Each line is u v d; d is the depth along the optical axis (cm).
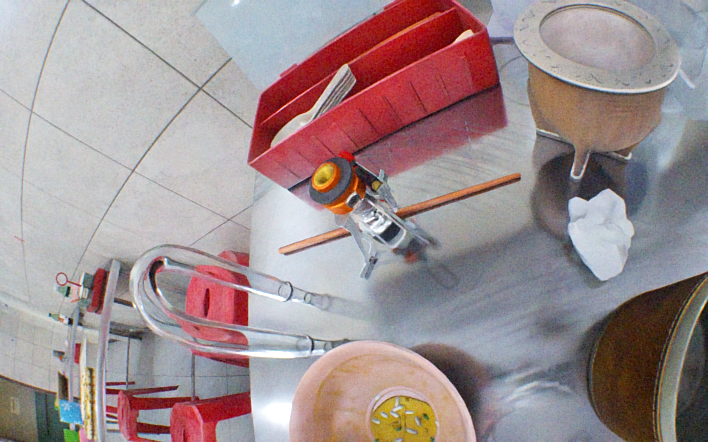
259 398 23.8
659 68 6.8
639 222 13.1
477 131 22.4
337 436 16.3
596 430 10.3
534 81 12.7
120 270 84.5
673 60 6.3
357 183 18.2
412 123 26.7
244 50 37.0
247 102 45.5
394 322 20.2
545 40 12.5
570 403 12.0
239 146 54.1
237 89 42.8
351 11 34.5
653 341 6.2
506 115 21.4
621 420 7.1
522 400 13.6
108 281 76.8
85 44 25.8
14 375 140.9
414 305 19.9
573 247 15.3
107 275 79.8
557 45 13.2
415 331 19.1
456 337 17.4
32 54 20.6
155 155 50.8
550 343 14.1
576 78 9.1
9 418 127.2
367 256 22.4
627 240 12.4
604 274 12.4
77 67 28.3
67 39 23.1
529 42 11.0
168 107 42.1
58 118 34.2
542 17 11.1
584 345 12.9
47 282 96.6
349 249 24.9
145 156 50.2
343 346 15.2
